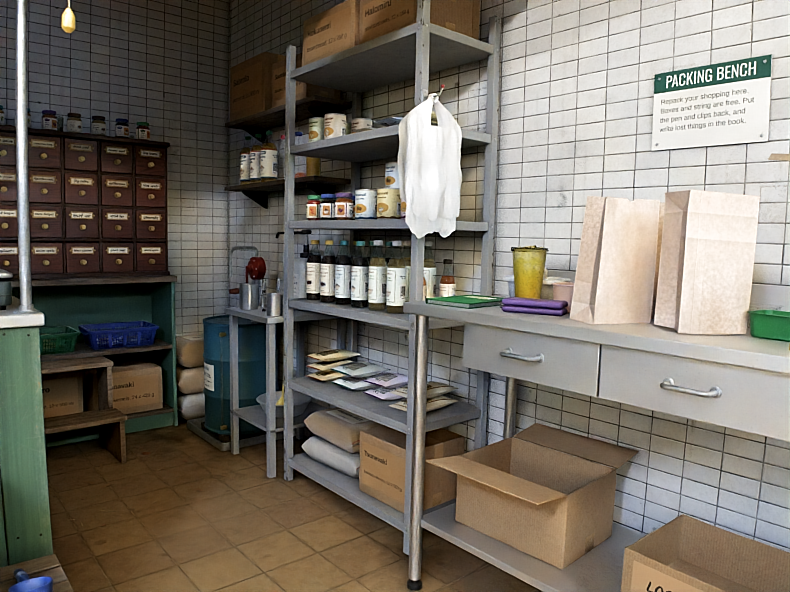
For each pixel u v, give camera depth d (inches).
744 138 56.65
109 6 121.75
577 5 69.93
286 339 96.80
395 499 80.71
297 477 100.75
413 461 67.24
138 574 69.68
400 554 76.44
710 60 58.78
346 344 109.29
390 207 79.51
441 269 89.79
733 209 44.99
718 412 41.93
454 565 74.03
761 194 55.98
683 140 61.25
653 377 45.60
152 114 130.04
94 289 124.65
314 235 115.56
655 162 63.93
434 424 77.21
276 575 70.80
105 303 126.39
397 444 80.71
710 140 59.15
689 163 61.13
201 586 67.86
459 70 84.93
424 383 66.17
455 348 88.39
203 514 86.02
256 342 115.90
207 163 139.48
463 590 68.56
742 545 53.86
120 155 115.94
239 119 119.24
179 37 132.11
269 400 98.64
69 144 109.67
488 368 58.40
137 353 131.85
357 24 82.62
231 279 144.24
